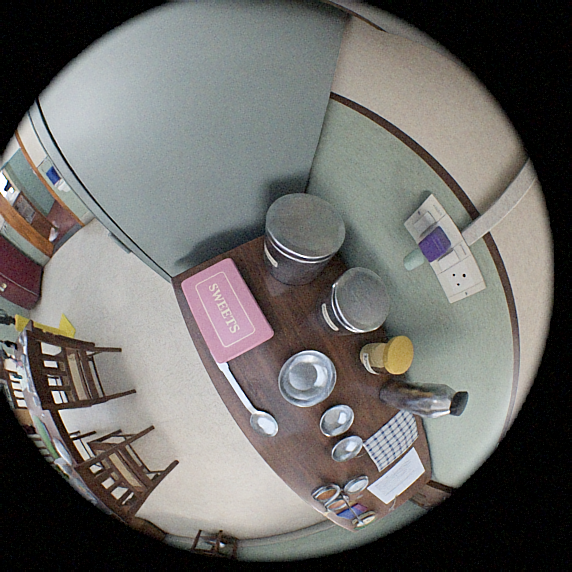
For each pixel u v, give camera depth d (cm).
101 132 11.2
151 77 8.9
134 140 16.0
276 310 41.9
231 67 12.6
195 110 17.2
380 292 31.2
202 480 67.3
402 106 13.0
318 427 31.0
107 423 74.8
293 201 34.6
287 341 39.2
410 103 11.4
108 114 9.8
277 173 37.8
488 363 10.5
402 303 33.5
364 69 12.3
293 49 11.2
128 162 18.3
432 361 26.6
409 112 12.7
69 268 128.3
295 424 31.4
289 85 18.2
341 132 27.4
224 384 34.8
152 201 27.5
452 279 18.8
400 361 25.5
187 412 94.3
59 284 119.3
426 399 18.6
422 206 20.1
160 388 99.1
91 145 11.6
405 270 29.9
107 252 138.3
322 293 40.5
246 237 56.2
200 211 36.9
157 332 115.2
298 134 29.4
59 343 46.4
